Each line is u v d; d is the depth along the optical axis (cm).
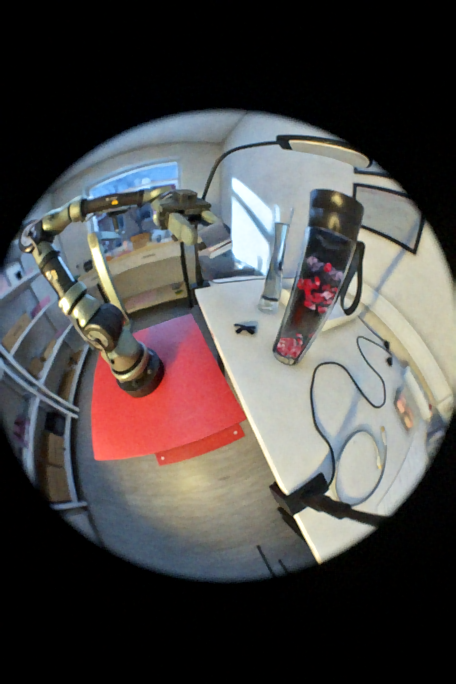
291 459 11.9
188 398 34.1
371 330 30.3
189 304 168.2
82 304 14.9
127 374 27.4
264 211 65.1
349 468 8.1
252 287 44.0
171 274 176.1
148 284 171.9
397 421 8.8
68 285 11.1
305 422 15.3
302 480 9.4
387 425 9.7
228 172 61.8
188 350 45.5
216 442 68.6
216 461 61.0
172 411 31.3
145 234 90.7
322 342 26.2
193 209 14.0
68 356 90.2
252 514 33.0
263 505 37.3
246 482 50.6
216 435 71.8
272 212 59.5
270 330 28.5
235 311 33.3
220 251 15.6
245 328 27.4
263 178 41.5
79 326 15.7
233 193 81.1
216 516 32.7
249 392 19.2
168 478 49.8
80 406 69.4
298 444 13.3
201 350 45.5
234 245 131.7
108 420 26.3
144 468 51.4
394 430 7.9
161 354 44.2
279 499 8.9
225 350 24.7
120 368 26.1
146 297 155.9
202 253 168.4
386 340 27.1
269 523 25.6
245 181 56.6
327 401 17.0
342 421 14.1
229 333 27.8
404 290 13.3
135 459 54.4
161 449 24.0
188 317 58.5
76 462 30.9
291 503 6.8
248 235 99.1
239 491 46.4
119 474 42.2
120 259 88.6
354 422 13.3
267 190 48.3
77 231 50.9
